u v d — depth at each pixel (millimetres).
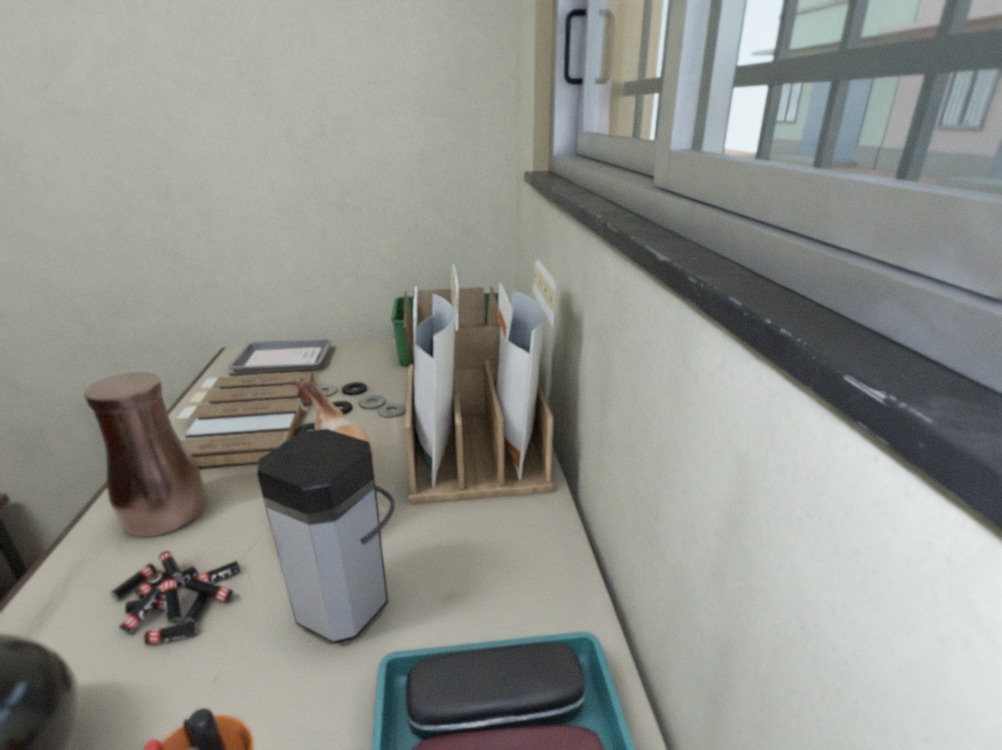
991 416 214
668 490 509
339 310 1386
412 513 787
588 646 567
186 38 1112
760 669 371
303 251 1315
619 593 680
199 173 1218
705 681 455
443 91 1207
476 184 1297
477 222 1335
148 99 1148
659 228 556
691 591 472
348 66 1166
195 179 1222
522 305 883
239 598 652
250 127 1192
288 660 578
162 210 1241
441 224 1327
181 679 559
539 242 1065
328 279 1350
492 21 1162
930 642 236
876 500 261
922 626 240
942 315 255
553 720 502
